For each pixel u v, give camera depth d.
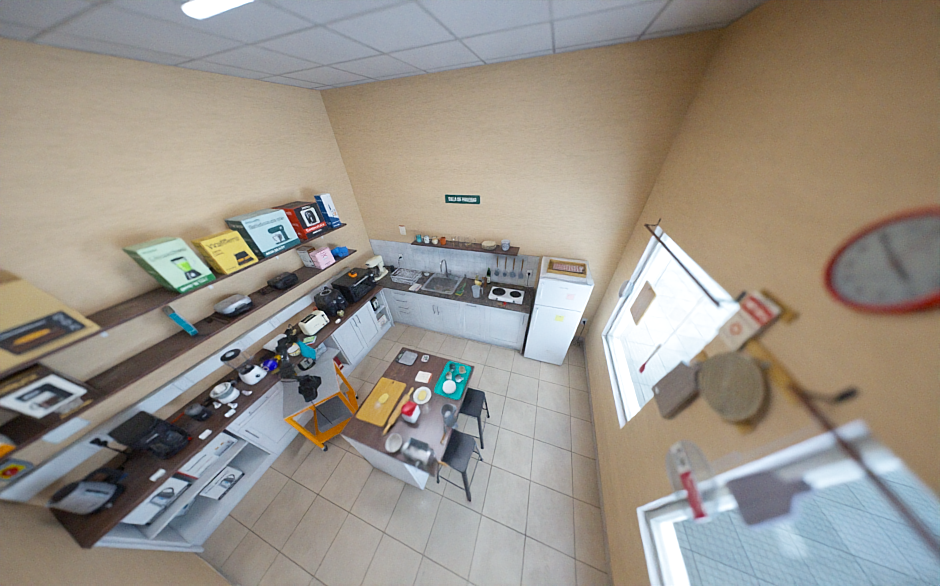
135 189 1.550
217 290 2.048
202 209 1.869
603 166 2.140
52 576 1.050
